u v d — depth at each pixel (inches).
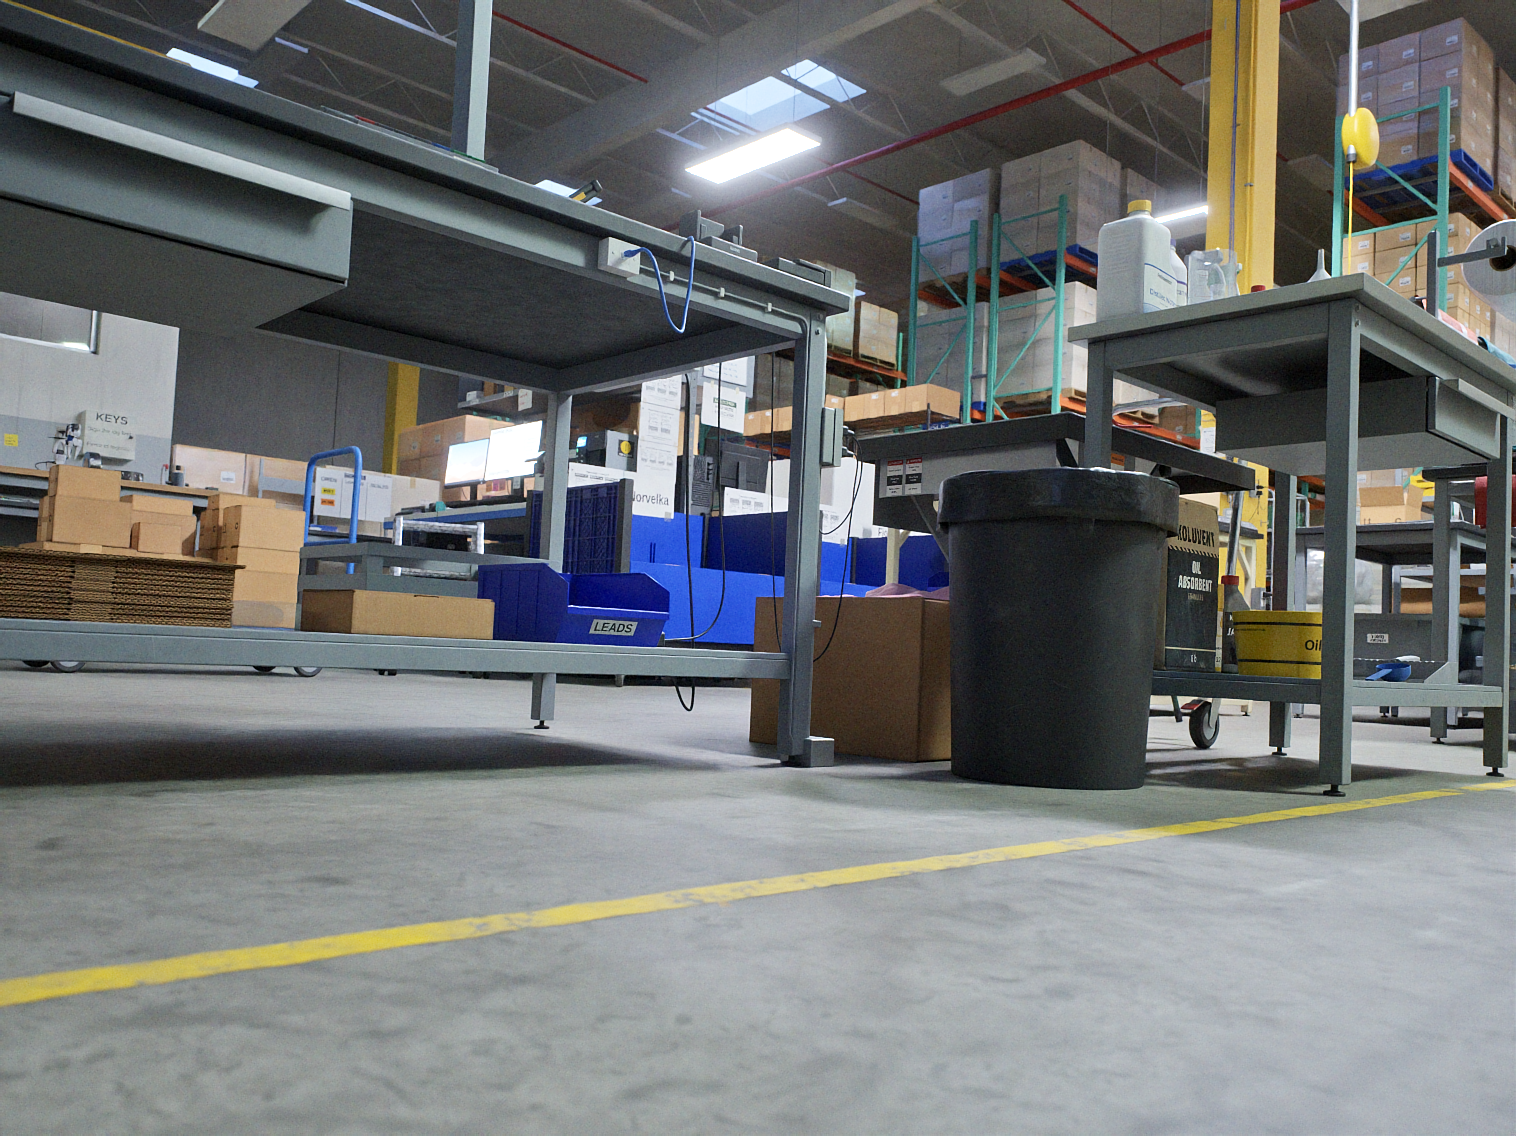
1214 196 366.60
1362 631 219.03
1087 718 77.16
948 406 384.09
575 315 90.27
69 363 317.26
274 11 306.29
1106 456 96.00
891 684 93.14
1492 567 105.88
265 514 189.73
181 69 55.05
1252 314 87.21
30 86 52.01
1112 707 77.63
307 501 213.82
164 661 55.57
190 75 55.31
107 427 319.24
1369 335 84.29
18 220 54.27
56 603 59.39
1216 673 95.90
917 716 91.14
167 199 55.71
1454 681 100.23
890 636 93.53
